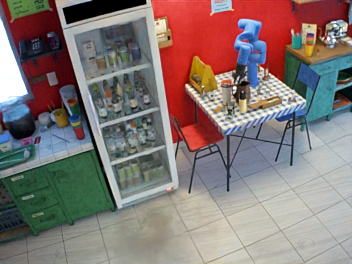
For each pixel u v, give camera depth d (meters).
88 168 2.694
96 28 2.070
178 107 3.364
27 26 2.448
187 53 3.073
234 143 3.606
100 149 2.577
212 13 2.934
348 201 2.786
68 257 2.699
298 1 2.954
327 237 2.541
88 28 2.051
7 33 2.467
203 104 2.913
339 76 3.606
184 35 2.964
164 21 2.779
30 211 2.724
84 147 2.545
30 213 2.736
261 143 3.554
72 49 2.088
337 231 2.568
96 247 2.758
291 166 3.228
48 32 2.535
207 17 2.941
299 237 2.589
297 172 3.154
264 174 3.195
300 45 3.279
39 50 2.396
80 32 2.047
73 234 2.889
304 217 2.735
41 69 2.676
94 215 3.042
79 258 2.683
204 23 2.964
